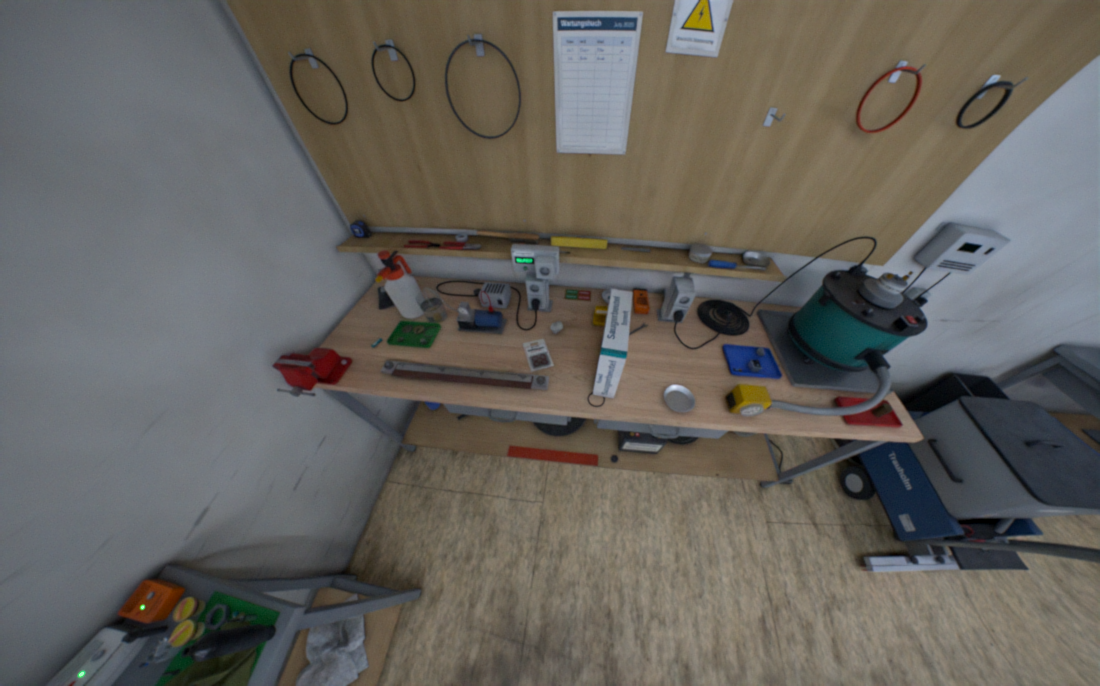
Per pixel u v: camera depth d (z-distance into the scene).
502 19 0.613
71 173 0.435
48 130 0.412
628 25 0.602
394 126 0.820
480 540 1.382
